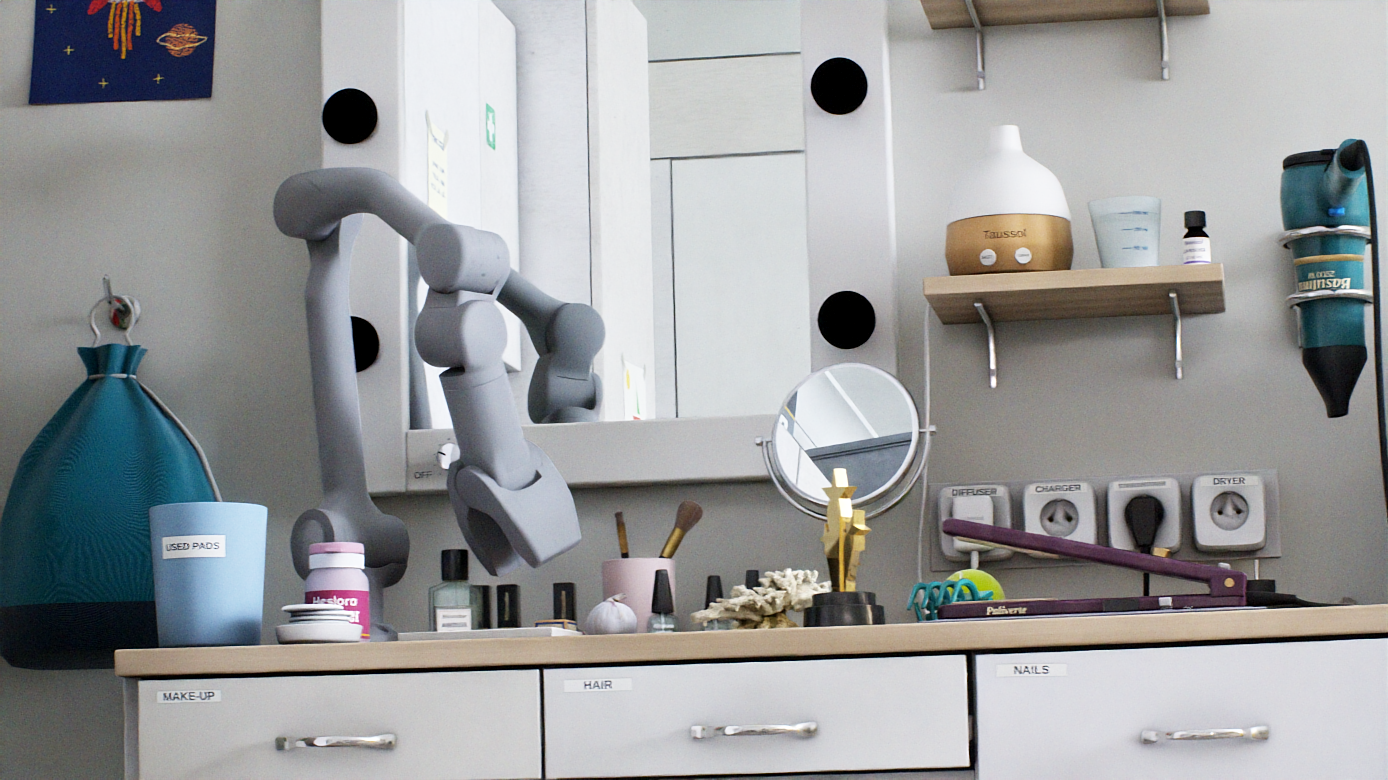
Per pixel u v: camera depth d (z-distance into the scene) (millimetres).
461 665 3162
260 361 3706
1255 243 3548
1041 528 3498
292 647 3190
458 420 3384
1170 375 3546
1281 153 3555
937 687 3092
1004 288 3380
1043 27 3612
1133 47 3594
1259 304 3540
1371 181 3147
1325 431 3513
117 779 3675
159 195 3748
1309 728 3033
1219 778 3041
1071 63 3602
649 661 3145
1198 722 3050
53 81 3781
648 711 3131
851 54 3604
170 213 3743
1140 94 3586
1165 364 3548
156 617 3585
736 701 3120
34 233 3767
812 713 3107
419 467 3625
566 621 3442
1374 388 3510
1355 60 3554
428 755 3159
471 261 3351
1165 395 3544
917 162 3616
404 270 3661
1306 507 3506
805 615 3162
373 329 3597
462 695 3161
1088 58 3600
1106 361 3558
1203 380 3540
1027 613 3141
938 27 3620
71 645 3595
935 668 3094
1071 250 3440
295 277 3711
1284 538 3506
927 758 3085
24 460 3658
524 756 3145
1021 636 3082
